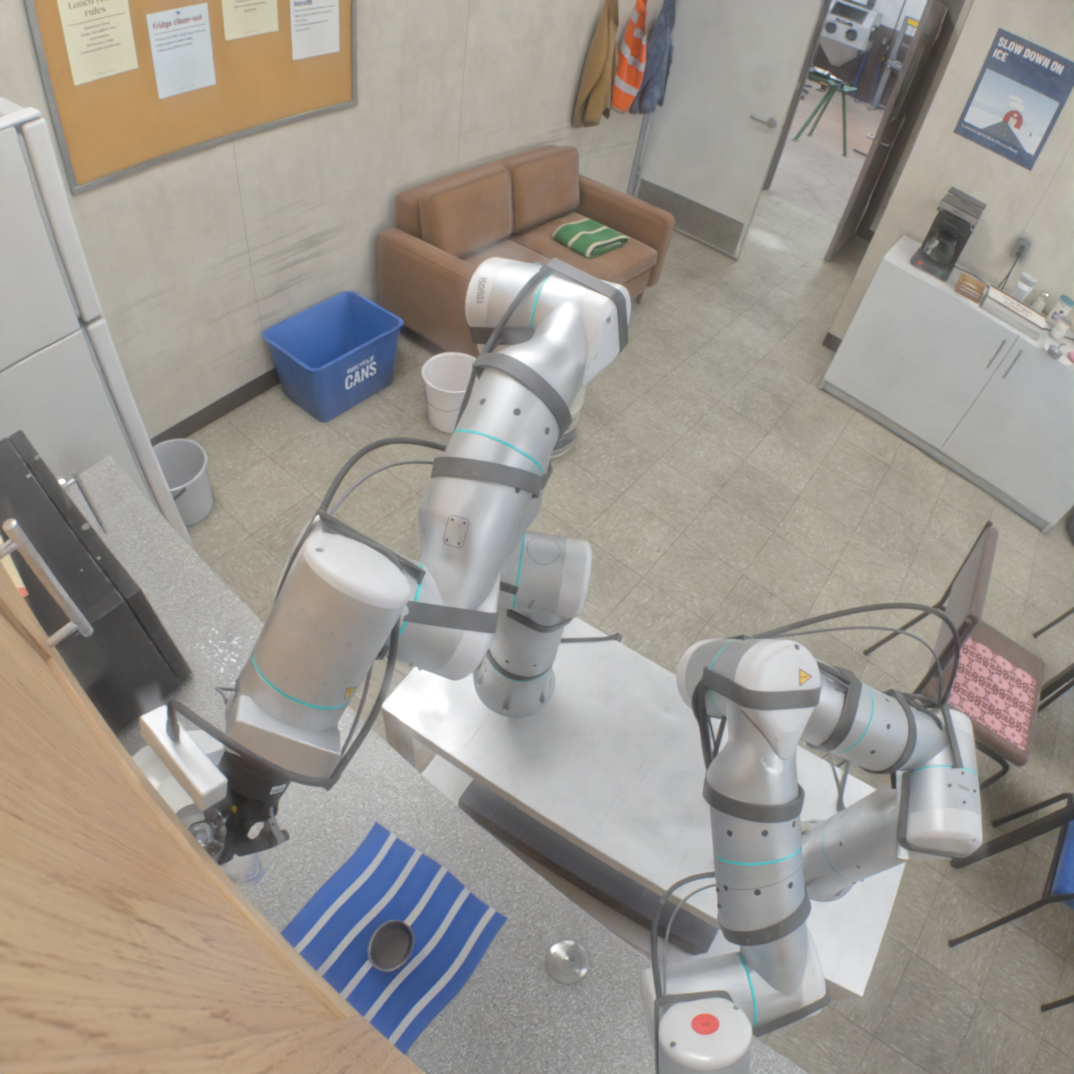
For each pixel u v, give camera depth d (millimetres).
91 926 156
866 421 3419
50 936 126
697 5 3476
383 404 3008
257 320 2697
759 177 3952
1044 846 1971
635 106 3845
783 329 3902
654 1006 624
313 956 880
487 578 659
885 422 3405
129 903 209
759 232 4826
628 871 1087
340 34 2123
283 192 2407
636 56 3432
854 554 2778
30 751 244
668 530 2731
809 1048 1538
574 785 1158
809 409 3406
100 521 1208
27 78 1409
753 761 675
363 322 3041
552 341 699
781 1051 1532
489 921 952
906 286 2878
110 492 1384
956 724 840
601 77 3274
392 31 2294
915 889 1863
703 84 3790
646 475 2919
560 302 716
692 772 1196
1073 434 2678
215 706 1116
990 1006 1608
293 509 2562
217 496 2554
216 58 1827
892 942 1748
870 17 8203
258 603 2275
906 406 3226
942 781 789
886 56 8794
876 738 781
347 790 1059
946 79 2548
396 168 2794
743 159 3945
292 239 2588
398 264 2901
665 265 4213
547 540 968
